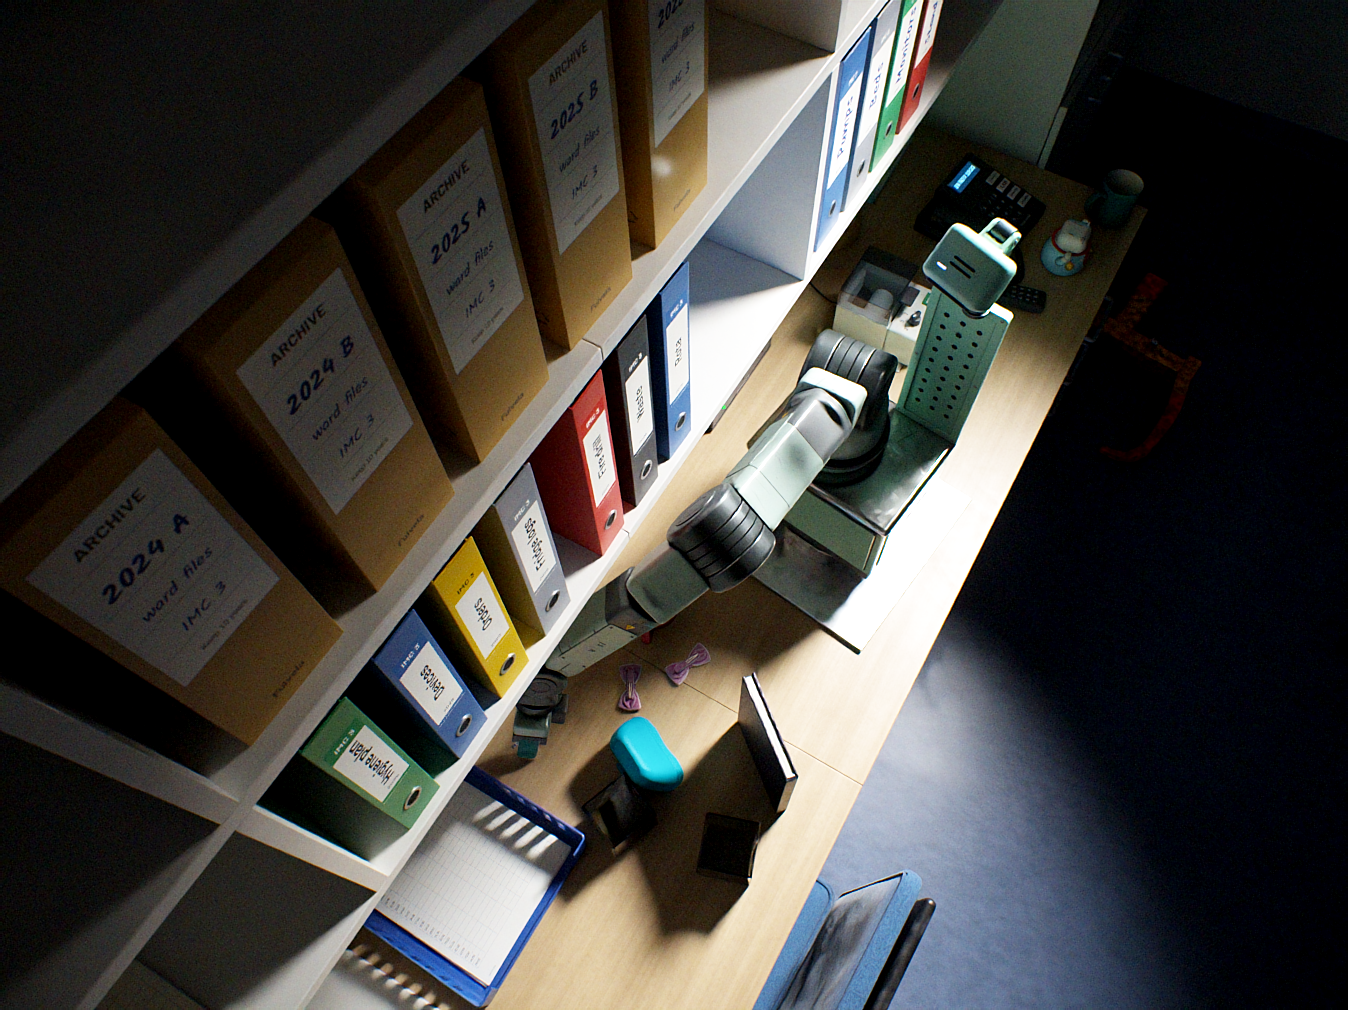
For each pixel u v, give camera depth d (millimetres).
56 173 462
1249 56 3065
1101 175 3176
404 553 756
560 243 753
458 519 776
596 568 1155
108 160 466
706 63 836
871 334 1854
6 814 666
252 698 662
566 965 1370
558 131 679
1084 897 2107
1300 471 2628
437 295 639
